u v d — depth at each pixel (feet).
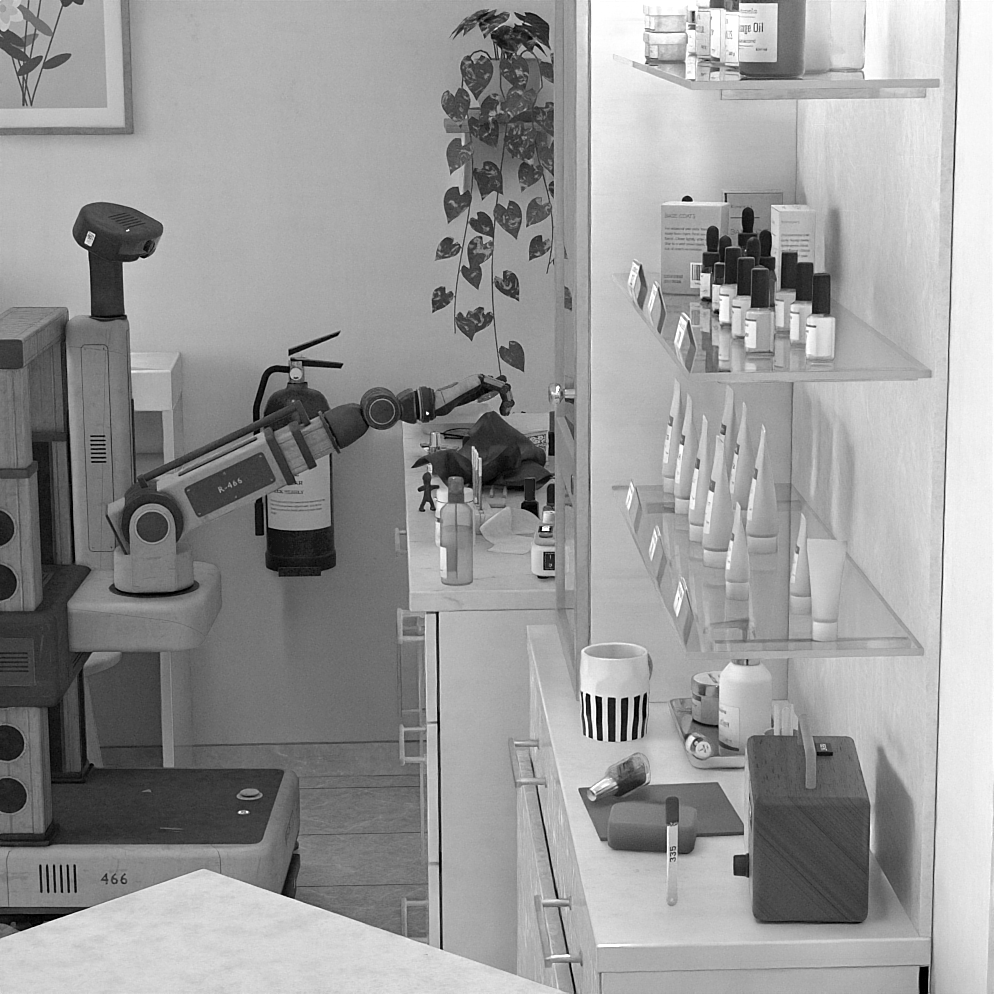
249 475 14.836
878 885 8.328
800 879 7.944
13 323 14.715
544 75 16.725
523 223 17.877
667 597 10.331
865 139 8.556
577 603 10.326
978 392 7.159
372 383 18.058
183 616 14.674
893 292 8.124
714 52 8.603
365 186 17.776
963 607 7.390
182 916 7.456
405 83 17.646
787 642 7.915
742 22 7.547
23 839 14.625
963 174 7.302
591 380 10.138
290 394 17.591
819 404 9.555
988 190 7.002
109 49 17.469
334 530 18.260
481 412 16.770
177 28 17.501
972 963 7.348
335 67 17.602
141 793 15.528
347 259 17.873
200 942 7.255
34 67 17.471
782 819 7.908
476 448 14.489
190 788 15.617
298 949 7.198
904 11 7.883
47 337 14.781
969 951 7.384
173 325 17.912
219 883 7.724
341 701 18.518
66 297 17.839
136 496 14.724
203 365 17.978
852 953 7.873
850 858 7.920
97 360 15.207
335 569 18.318
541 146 16.858
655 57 8.862
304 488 17.624
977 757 7.243
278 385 18.031
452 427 16.067
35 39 17.434
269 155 17.703
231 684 18.455
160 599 14.742
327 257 17.864
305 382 17.741
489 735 12.199
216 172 17.711
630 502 9.702
